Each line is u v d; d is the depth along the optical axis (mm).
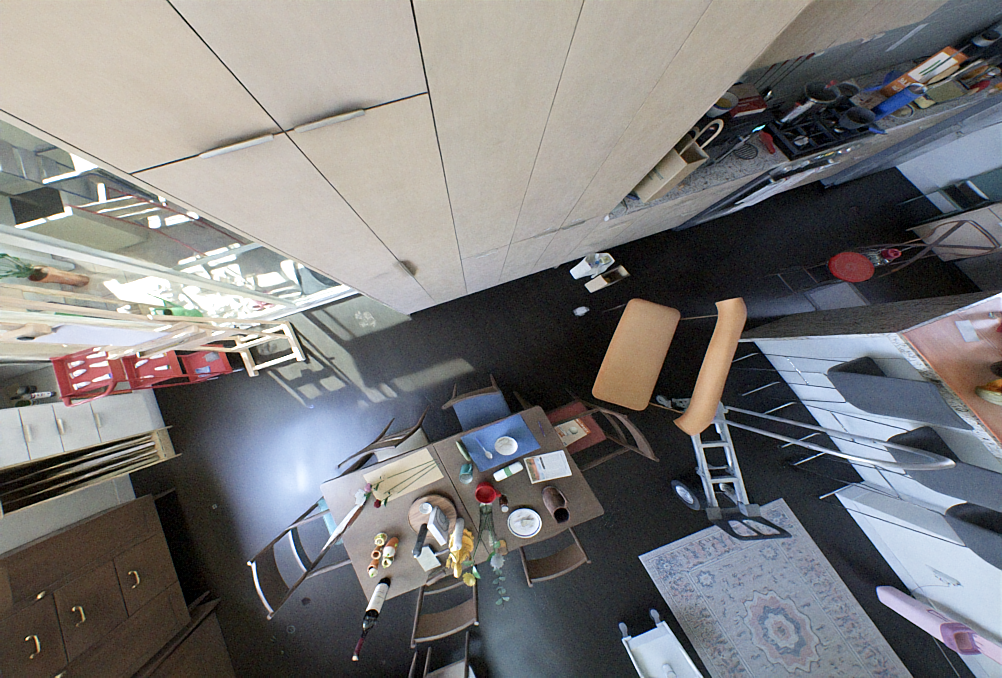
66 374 1393
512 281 2271
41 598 1266
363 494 1220
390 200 700
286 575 1849
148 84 332
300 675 1738
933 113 1513
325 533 1899
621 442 1447
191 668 1583
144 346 1350
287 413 2061
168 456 1959
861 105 1525
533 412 1348
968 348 1246
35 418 1483
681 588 1826
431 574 1205
